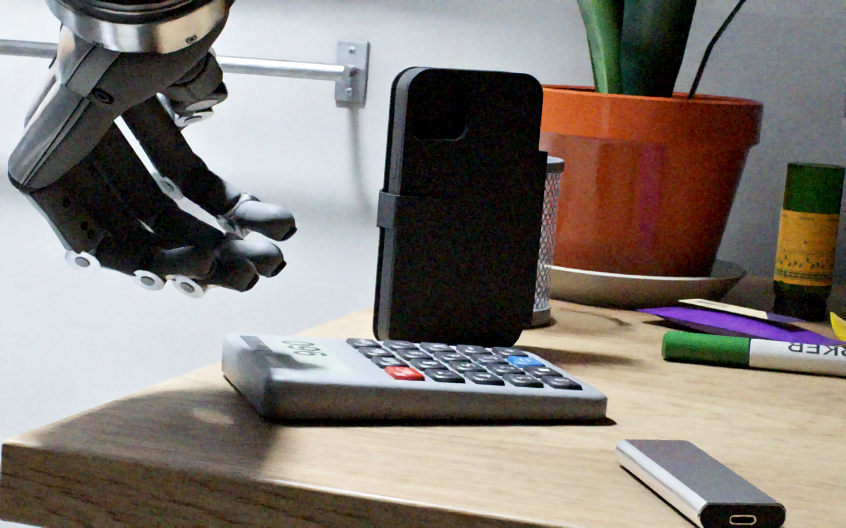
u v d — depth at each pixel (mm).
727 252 1294
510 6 1321
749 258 1289
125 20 573
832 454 717
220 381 779
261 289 1413
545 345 922
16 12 1450
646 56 1053
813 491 655
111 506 641
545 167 890
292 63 1306
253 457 650
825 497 647
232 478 625
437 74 851
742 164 1087
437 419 725
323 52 1372
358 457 660
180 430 684
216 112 1406
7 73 1460
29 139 650
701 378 860
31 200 687
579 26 1307
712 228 1082
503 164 878
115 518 641
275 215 733
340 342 800
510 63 1327
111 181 731
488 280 885
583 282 1064
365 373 732
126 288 1450
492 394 729
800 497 645
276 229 733
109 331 1460
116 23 572
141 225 737
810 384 864
